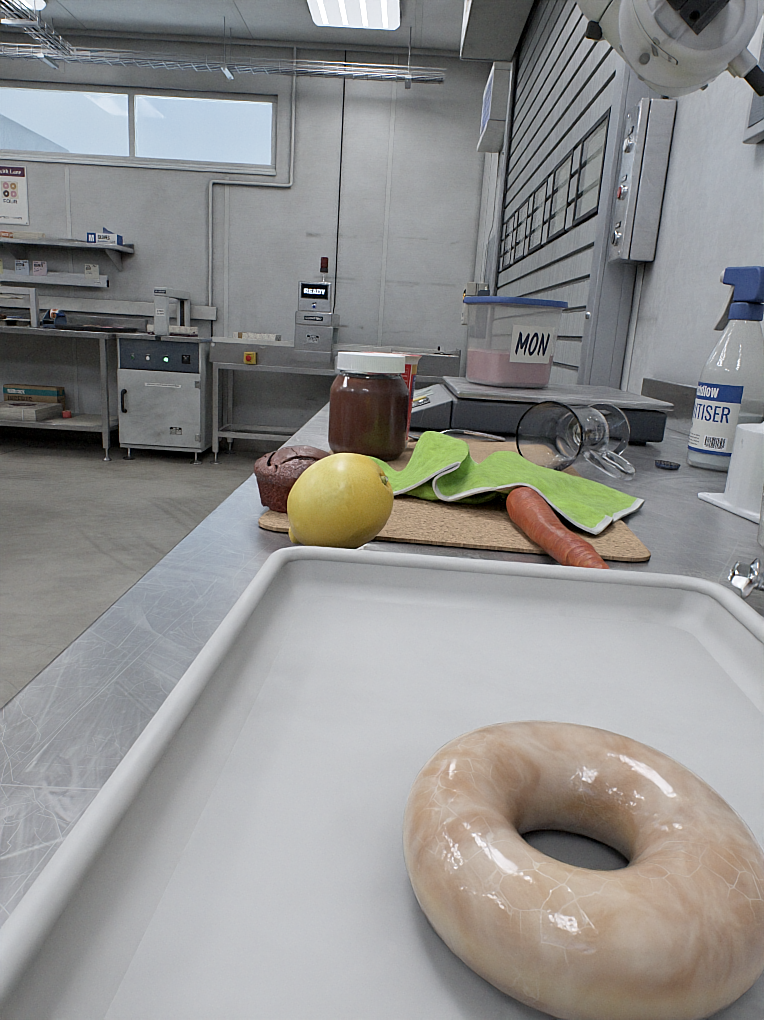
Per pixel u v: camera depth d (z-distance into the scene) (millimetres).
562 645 335
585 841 205
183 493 4356
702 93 1280
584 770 197
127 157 5414
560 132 2249
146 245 5534
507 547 484
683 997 138
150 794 194
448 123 5260
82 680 282
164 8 4722
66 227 5521
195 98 5303
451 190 5369
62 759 232
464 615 363
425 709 271
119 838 176
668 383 1295
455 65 5167
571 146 2074
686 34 374
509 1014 151
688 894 148
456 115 5245
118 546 3292
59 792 216
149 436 5184
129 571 2983
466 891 152
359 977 157
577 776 197
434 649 322
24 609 2543
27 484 4335
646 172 1428
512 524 543
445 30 4788
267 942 165
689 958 139
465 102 5223
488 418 1030
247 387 5773
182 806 204
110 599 2680
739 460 637
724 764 247
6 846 193
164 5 4676
